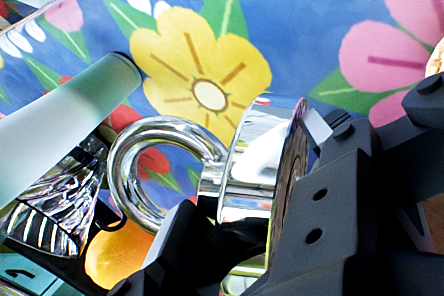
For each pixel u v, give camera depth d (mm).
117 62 276
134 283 86
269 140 107
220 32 234
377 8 188
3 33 328
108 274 436
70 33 288
